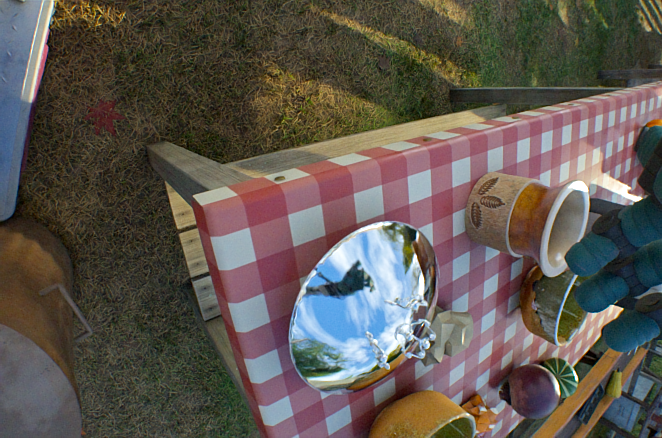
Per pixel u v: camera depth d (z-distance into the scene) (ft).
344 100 4.332
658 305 0.415
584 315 1.627
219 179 1.530
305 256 0.960
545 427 6.905
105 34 2.902
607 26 7.779
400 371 1.290
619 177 2.122
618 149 2.019
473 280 1.407
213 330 3.034
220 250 0.840
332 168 0.989
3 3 2.134
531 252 1.114
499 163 1.333
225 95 3.574
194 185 1.621
